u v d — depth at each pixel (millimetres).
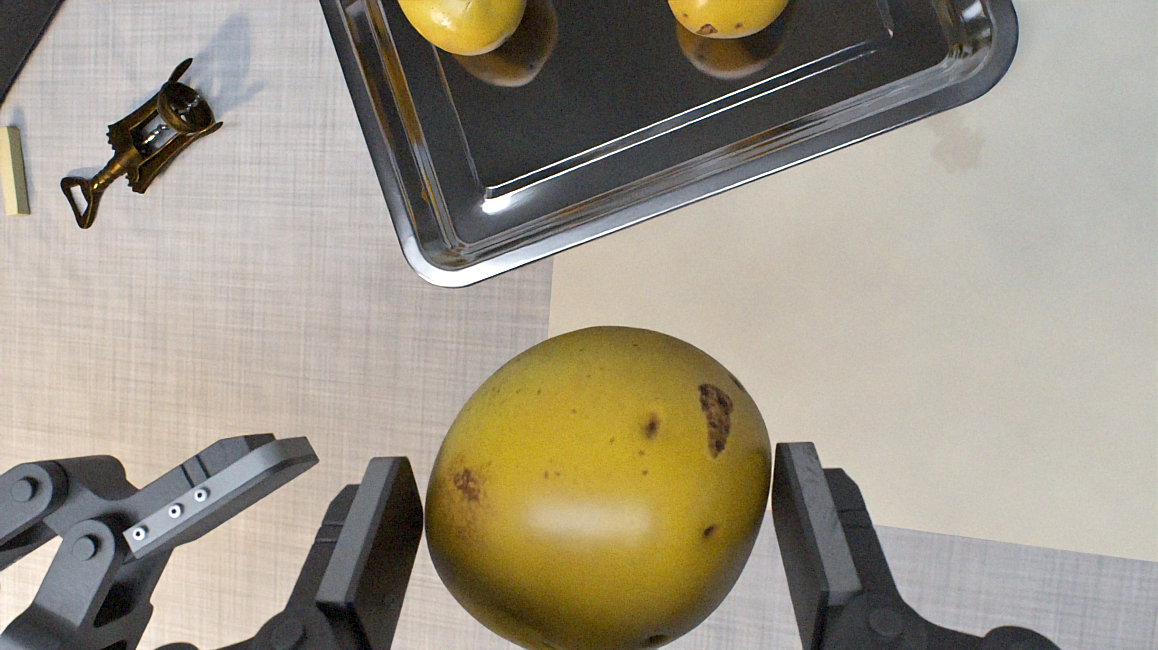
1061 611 407
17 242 546
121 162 502
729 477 132
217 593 525
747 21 372
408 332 482
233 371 512
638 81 432
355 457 495
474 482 138
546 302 460
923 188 406
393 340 484
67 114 530
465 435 147
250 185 501
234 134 501
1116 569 399
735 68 420
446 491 145
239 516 518
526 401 139
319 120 487
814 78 414
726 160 413
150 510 159
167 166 514
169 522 154
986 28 373
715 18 371
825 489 133
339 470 498
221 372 514
